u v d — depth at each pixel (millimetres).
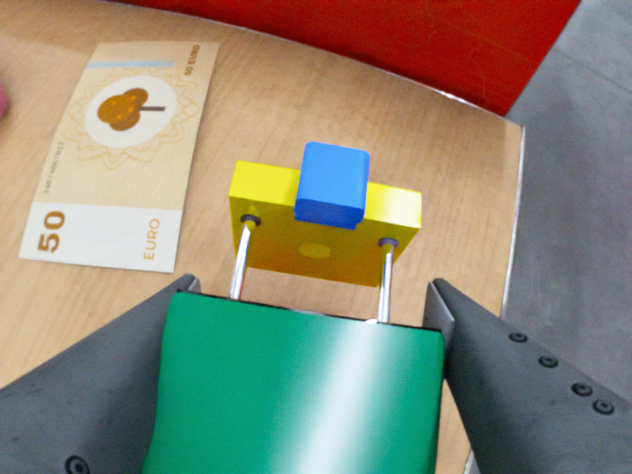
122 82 216
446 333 95
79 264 176
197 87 219
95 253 178
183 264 182
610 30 1684
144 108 209
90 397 62
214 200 196
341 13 225
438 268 196
